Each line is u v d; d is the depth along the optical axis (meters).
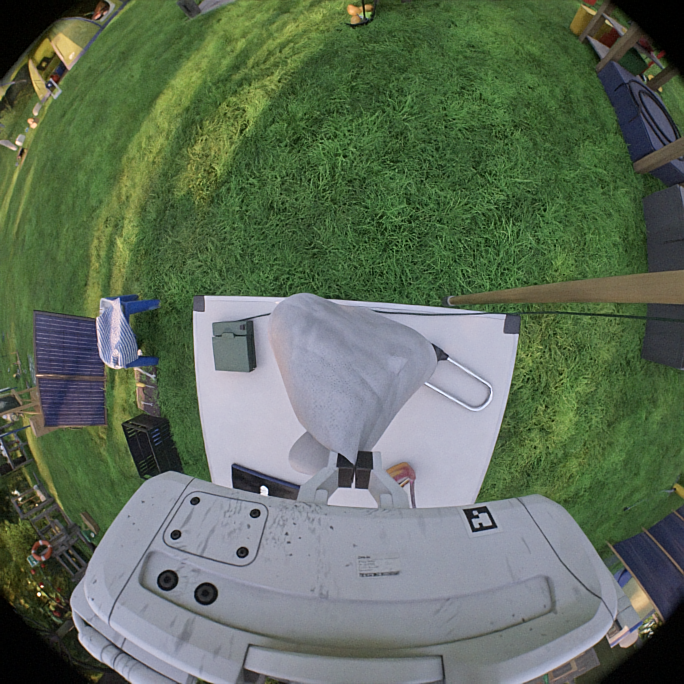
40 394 0.924
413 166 0.882
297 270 0.994
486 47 0.658
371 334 0.203
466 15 0.598
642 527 0.828
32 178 1.436
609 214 0.734
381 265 0.975
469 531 0.067
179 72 0.919
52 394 1.009
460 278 0.905
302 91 0.869
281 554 0.060
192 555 0.052
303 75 0.853
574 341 0.866
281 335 0.181
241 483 0.386
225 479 0.406
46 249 1.396
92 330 1.179
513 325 0.292
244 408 0.372
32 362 1.779
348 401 0.130
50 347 0.945
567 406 0.900
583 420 0.898
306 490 0.097
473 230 0.885
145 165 1.061
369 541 0.067
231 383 0.370
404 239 0.927
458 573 0.052
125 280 1.198
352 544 0.066
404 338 0.225
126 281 1.176
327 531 0.070
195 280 1.113
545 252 0.814
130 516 0.057
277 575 0.052
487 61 0.701
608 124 0.605
